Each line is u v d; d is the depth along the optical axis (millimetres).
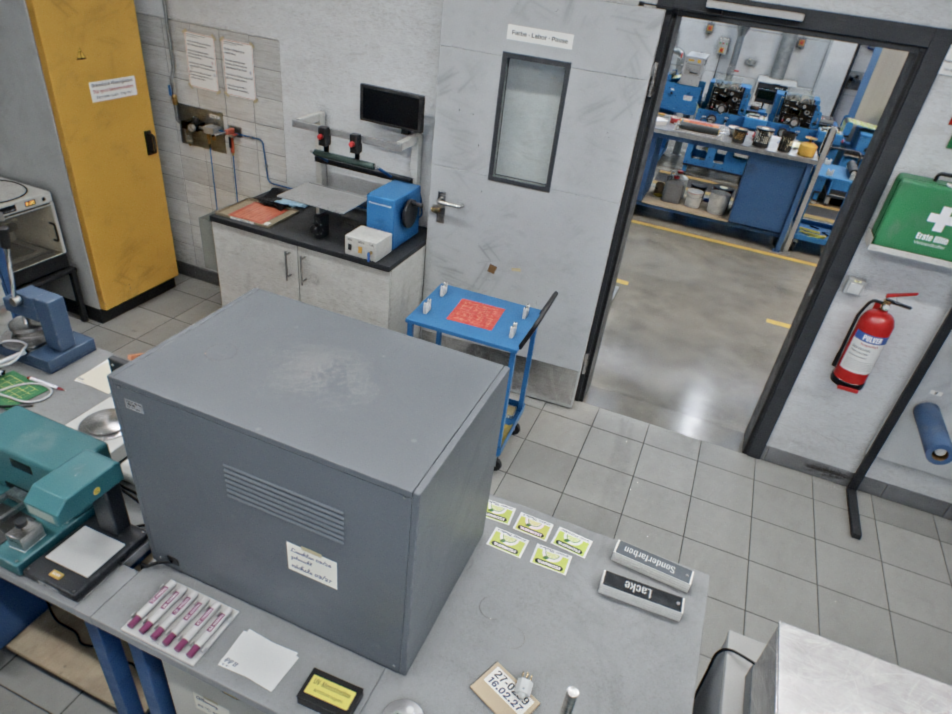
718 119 7791
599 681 1475
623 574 1735
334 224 3596
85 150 3509
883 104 7569
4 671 2212
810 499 3391
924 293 2913
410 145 3346
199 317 4200
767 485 3446
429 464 1188
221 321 1511
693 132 6149
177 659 1409
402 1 3154
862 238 2900
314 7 3334
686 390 4119
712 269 5792
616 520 3113
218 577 1527
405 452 1207
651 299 5151
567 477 3326
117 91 3581
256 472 1267
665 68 2902
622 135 2963
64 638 2150
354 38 3333
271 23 3465
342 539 1263
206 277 4571
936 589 2975
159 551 1574
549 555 1760
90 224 3671
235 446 1252
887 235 2731
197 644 1420
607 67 2842
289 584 1422
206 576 1546
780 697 1209
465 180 3306
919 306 2947
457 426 1287
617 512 3161
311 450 1184
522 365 3764
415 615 1345
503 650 1512
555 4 2781
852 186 2952
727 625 2688
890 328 2897
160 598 1507
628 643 1564
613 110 2922
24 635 2144
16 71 3279
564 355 3644
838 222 3009
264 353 1423
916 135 2644
